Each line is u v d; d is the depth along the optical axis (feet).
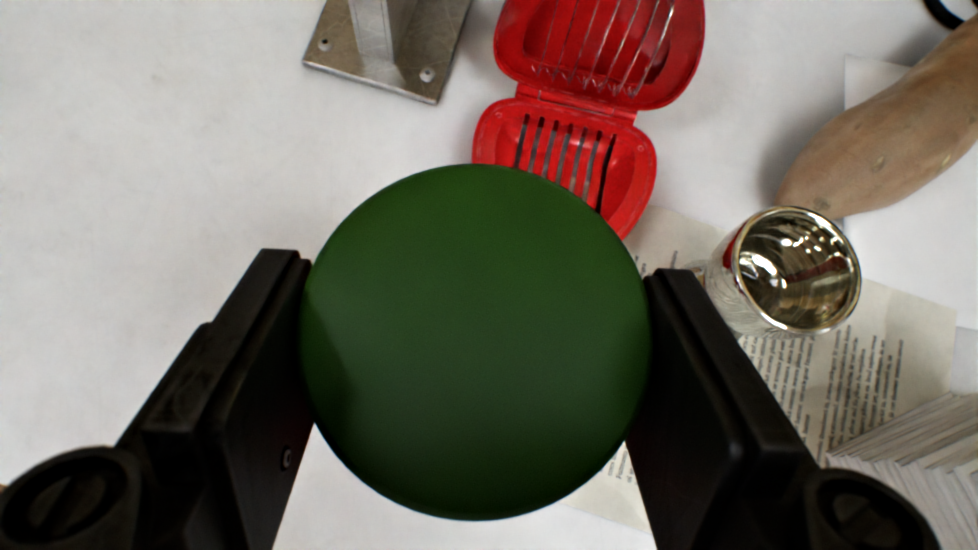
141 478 0.176
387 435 0.254
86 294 0.910
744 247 0.878
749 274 0.899
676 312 0.270
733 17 1.163
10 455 0.845
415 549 0.865
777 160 1.091
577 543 0.889
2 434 0.850
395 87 1.029
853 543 0.180
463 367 0.262
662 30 0.800
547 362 0.266
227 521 0.214
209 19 1.049
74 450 0.183
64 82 0.993
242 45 1.043
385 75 1.033
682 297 0.274
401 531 0.869
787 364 0.991
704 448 0.223
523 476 0.255
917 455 0.814
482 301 0.270
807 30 1.172
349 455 0.254
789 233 0.826
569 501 0.901
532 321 0.270
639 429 0.300
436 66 1.047
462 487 0.252
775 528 0.197
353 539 0.860
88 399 0.873
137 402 0.879
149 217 0.950
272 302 0.253
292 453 0.279
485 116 0.967
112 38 1.022
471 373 0.262
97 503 0.169
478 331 0.267
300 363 0.264
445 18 1.074
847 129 0.965
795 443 0.197
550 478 0.257
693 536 0.229
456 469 0.253
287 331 0.260
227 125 1.002
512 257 0.277
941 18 1.198
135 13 1.038
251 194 0.976
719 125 1.098
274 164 0.993
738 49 1.145
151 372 0.891
